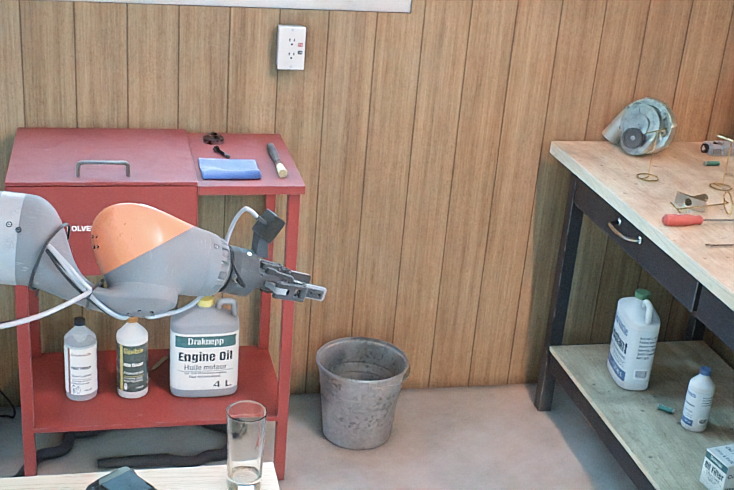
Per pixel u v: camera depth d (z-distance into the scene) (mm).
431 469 3242
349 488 3123
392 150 3308
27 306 2757
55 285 1580
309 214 3334
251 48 3092
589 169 3075
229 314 3065
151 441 3266
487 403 3618
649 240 2833
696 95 3453
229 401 3098
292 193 2775
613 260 3635
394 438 3381
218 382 3096
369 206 3366
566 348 3487
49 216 1581
